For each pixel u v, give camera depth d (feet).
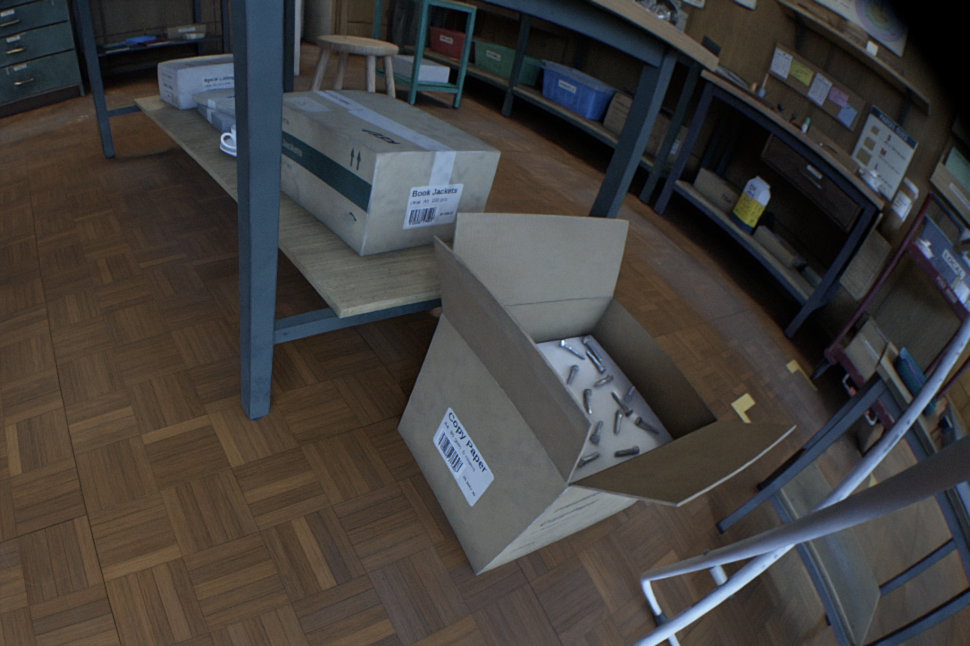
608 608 2.049
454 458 2.209
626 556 2.187
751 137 3.200
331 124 2.204
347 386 2.916
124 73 8.602
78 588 2.327
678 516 2.275
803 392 2.835
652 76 1.268
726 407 2.735
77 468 2.702
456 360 1.976
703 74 2.633
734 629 1.829
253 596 2.264
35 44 6.214
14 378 3.129
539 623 2.063
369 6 8.247
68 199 4.606
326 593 2.248
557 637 2.013
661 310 3.404
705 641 1.840
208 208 4.231
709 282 3.822
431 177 2.143
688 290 3.659
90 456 2.741
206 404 2.892
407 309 2.415
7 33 5.830
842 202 1.683
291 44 4.412
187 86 4.035
